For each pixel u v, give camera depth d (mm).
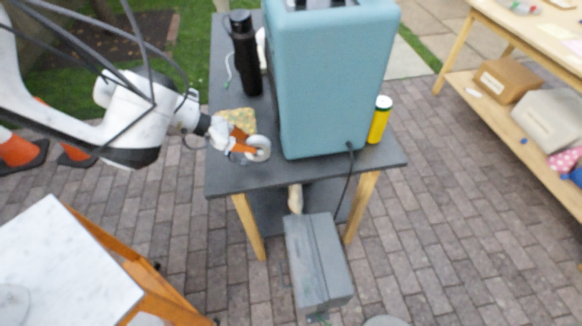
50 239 659
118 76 390
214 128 602
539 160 1401
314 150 729
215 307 1166
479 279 1219
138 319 866
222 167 758
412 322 1121
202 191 1554
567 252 1295
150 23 2979
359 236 1366
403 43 2598
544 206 1450
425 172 1610
